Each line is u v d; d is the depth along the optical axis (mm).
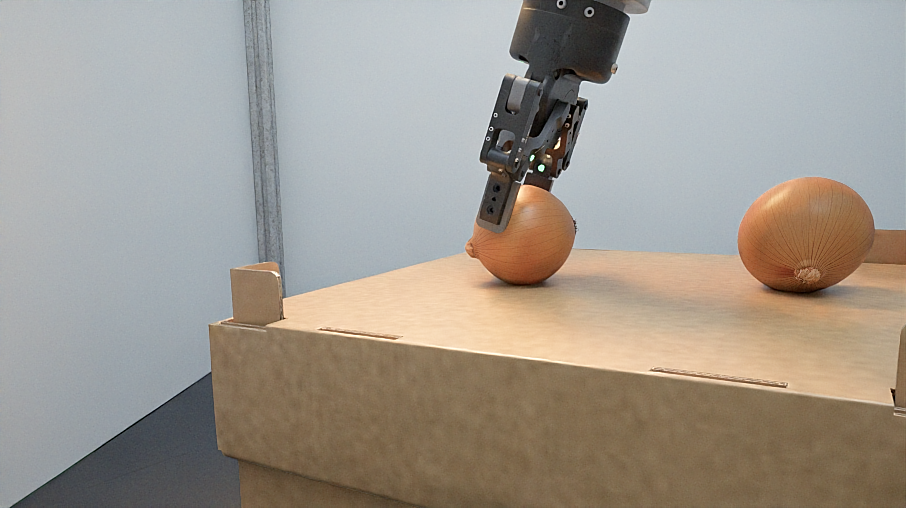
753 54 955
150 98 728
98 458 610
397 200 1028
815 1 938
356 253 1046
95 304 630
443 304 434
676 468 282
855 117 955
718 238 995
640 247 1007
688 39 959
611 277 524
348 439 367
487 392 321
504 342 337
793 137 966
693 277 516
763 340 331
